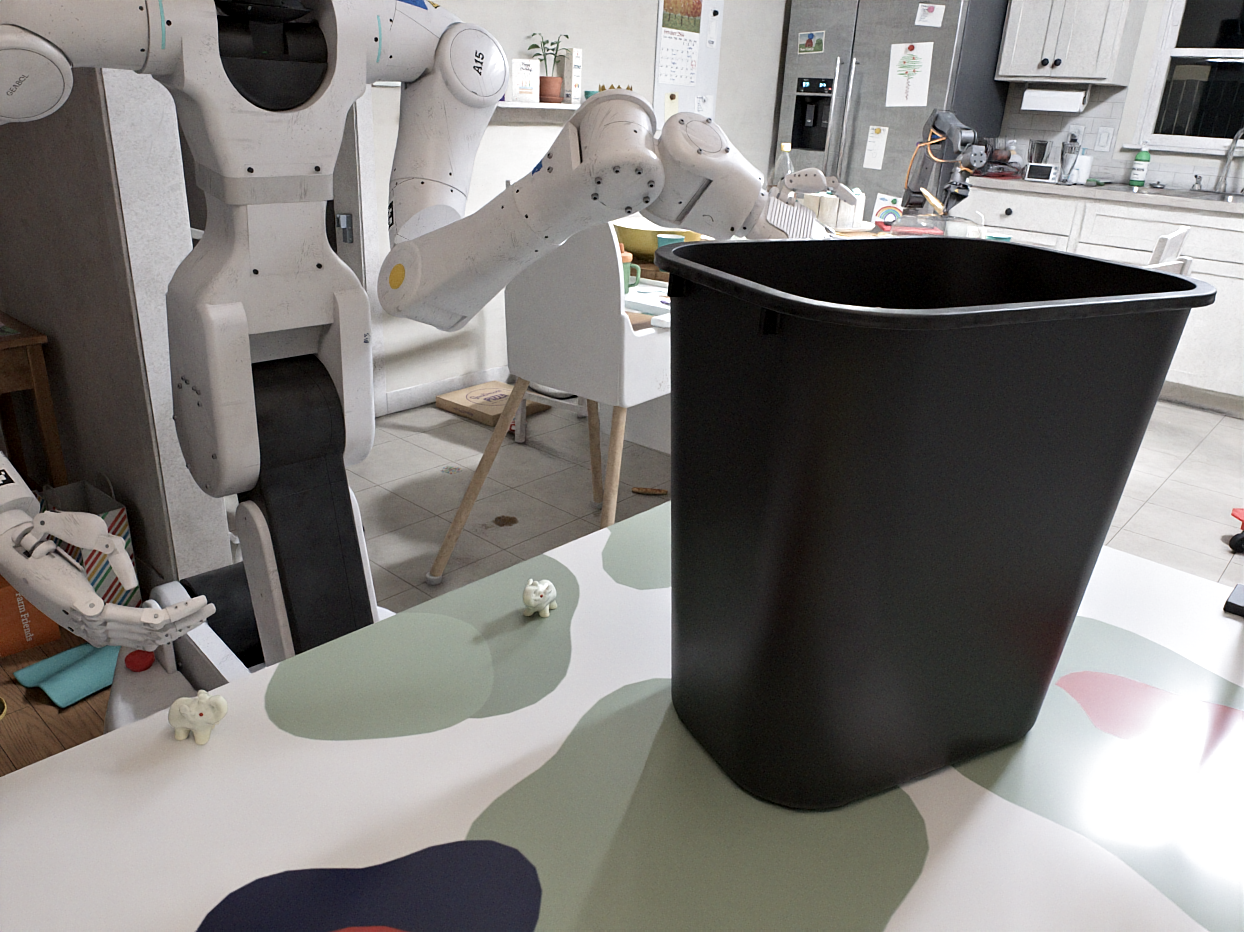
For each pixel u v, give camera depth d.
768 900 0.593
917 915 0.587
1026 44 4.413
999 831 0.659
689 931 0.568
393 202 1.065
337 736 0.723
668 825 0.651
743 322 0.566
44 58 0.792
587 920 0.572
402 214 1.053
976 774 0.715
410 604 2.263
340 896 0.580
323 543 1.132
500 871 0.605
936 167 4.382
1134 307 0.561
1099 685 0.836
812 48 4.635
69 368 2.246
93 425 2.231
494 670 0.815
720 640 0.664
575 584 0.965
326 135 0.981
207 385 1.003
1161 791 0.706
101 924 0.551
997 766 0.725
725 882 0.605
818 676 0.608
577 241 1.927
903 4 4.279
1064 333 0.558
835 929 0.574
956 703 0.679
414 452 3.204
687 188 0.901
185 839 0.617
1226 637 0.925
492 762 0.703
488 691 0.786
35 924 0.548
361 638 0.852
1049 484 0.616
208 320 0.967
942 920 0.584
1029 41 4.401
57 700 1.841
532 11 3.532
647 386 2.090
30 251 2.224
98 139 1.749
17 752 1.703
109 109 1.710
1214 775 0.726
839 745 0.636
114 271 1.861
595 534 1.078
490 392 3.731
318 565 1.129
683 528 0.686
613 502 2.062
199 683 1.319
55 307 2.202
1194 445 3.670
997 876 0.620
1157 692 0.829
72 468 2.440
